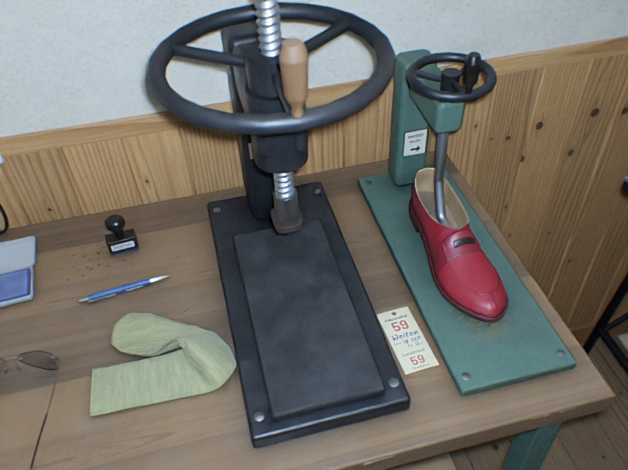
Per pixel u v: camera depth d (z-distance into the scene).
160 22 0.924
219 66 0.996
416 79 0.822
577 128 1.299
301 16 0.742
